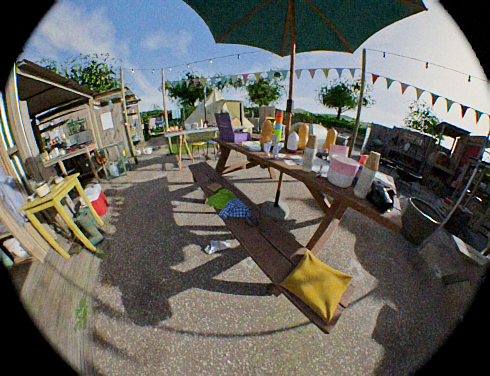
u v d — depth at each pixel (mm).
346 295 300
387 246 777
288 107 891
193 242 995
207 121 4783
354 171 435
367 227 1060
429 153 1845
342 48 824
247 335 407
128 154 3168
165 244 928
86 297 285
